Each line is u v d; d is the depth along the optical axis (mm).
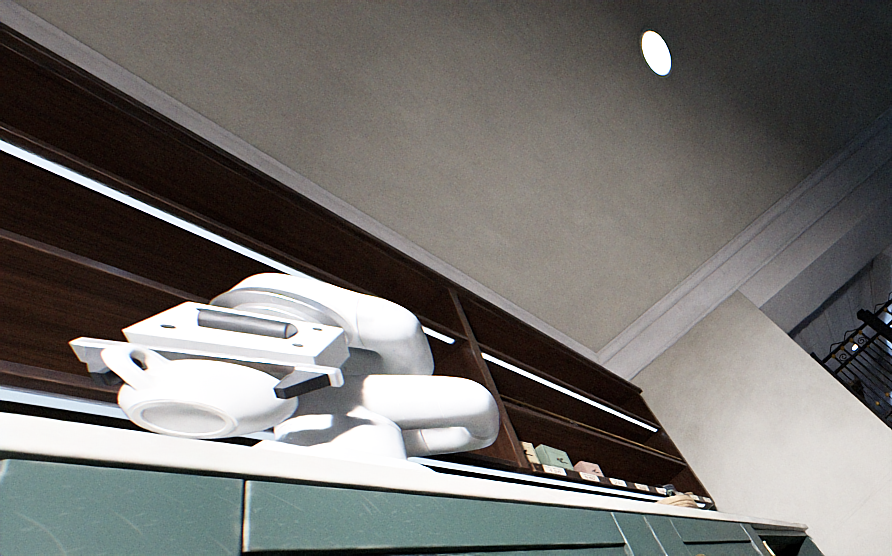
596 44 1324
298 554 205
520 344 1379
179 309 284
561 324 1930
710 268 2262
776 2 1589
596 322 2050
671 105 1594
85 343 236
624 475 1430
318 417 335
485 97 1239
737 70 1666
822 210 2397
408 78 1115
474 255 1504
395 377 405
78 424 172
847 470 1738
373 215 1255
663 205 1857
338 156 1128
